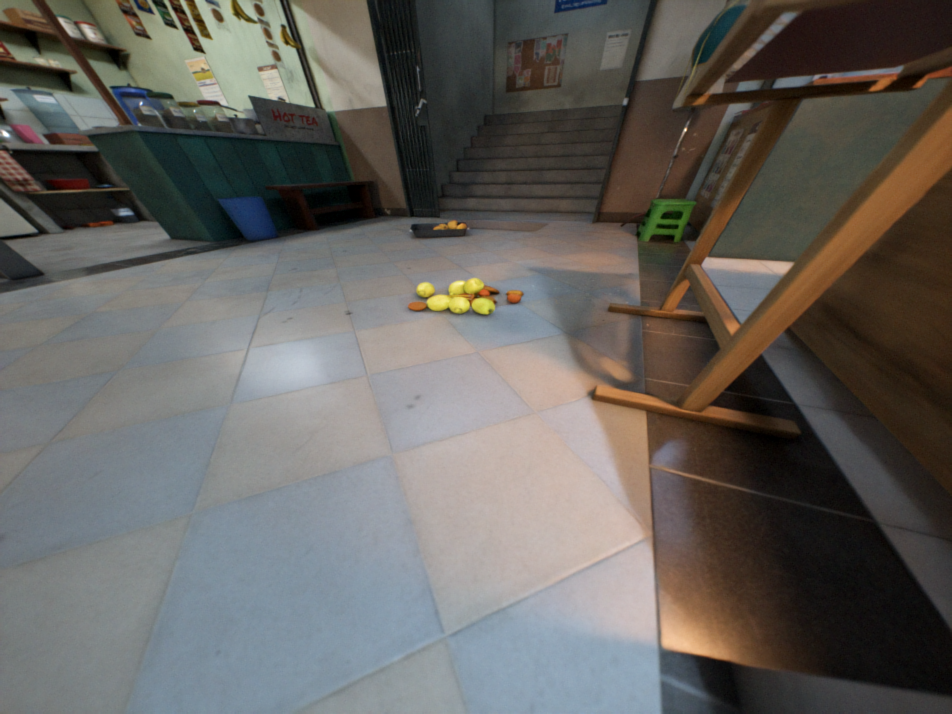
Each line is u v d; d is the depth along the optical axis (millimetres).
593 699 294
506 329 975
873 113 1149
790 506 455
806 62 494
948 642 324
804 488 480
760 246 1572
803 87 585
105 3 2861
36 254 2089
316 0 2344
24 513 469
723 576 380
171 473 527
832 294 729
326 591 374
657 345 870
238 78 2959
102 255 2022
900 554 397
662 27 1893
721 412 595
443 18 3101
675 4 1815
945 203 541
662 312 1014
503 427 606
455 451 556
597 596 364
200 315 1121
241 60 2832
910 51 455
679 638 331
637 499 469
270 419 638
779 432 561
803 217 1433
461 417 632
